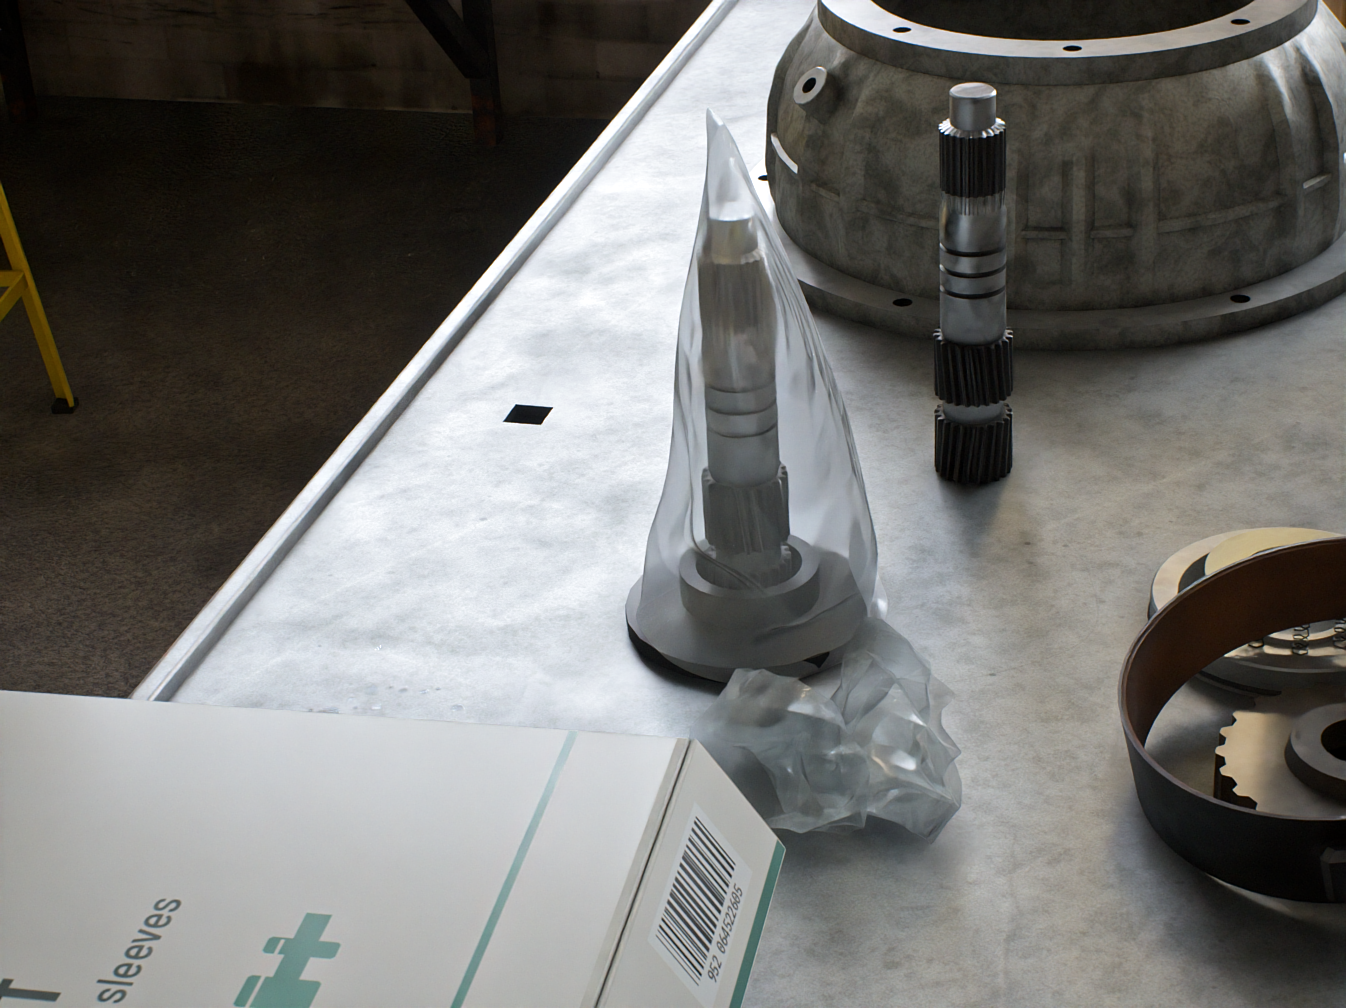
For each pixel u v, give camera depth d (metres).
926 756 1.060
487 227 4.015
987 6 1.668
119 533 3.193
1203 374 1.359
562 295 1.501
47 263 3.990
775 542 1.135
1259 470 1.261
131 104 4.636
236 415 3.471
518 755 0.742
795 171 1.488
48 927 0.682
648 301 1.486
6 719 0.775
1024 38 1.685
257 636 1.177
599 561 1.220
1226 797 0.999
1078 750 1.057
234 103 4.608
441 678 1.136
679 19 4.293
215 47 4.565
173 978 0.660
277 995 0.652
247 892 0.691
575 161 4.248
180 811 0.727
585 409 1.365
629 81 4.373
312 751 0.750
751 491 1.116
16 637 2.982
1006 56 1.378
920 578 1.188
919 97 1.406
